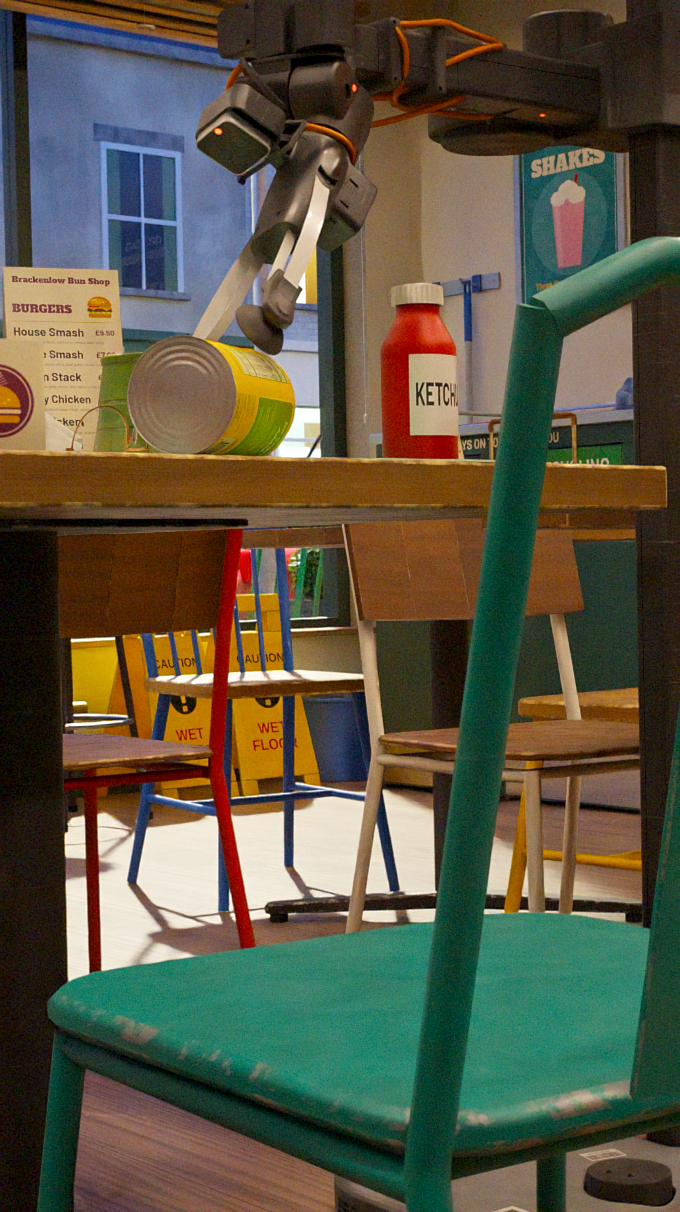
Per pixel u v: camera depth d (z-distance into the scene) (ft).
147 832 17.029
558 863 14.798
